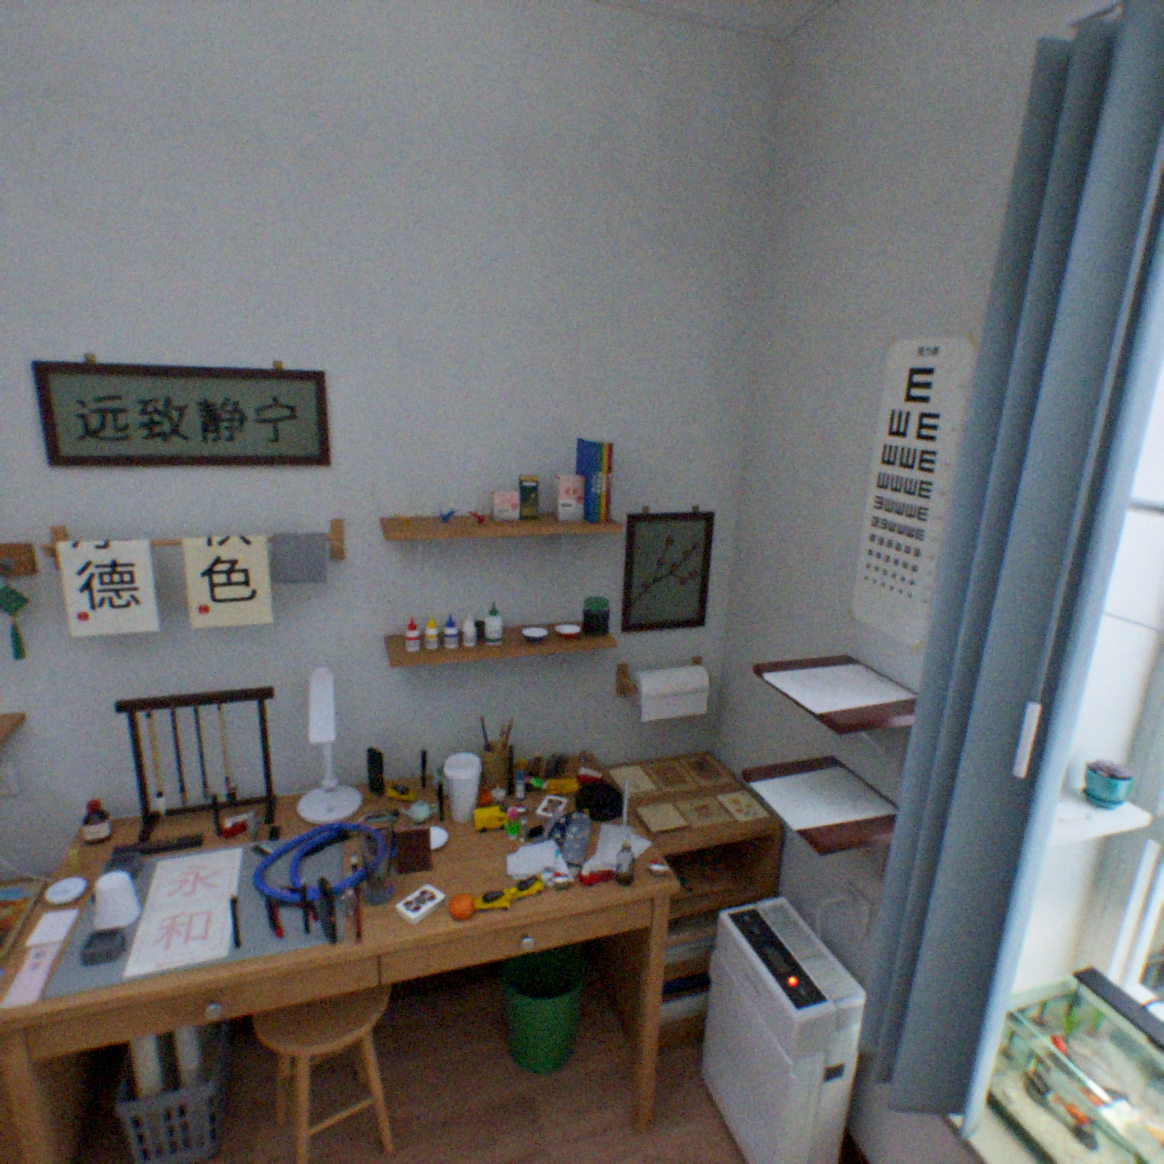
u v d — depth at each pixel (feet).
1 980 4.288
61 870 5.220
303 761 6.291
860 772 5.489
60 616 5.391
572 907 5.087
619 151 5.750
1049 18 3.771
